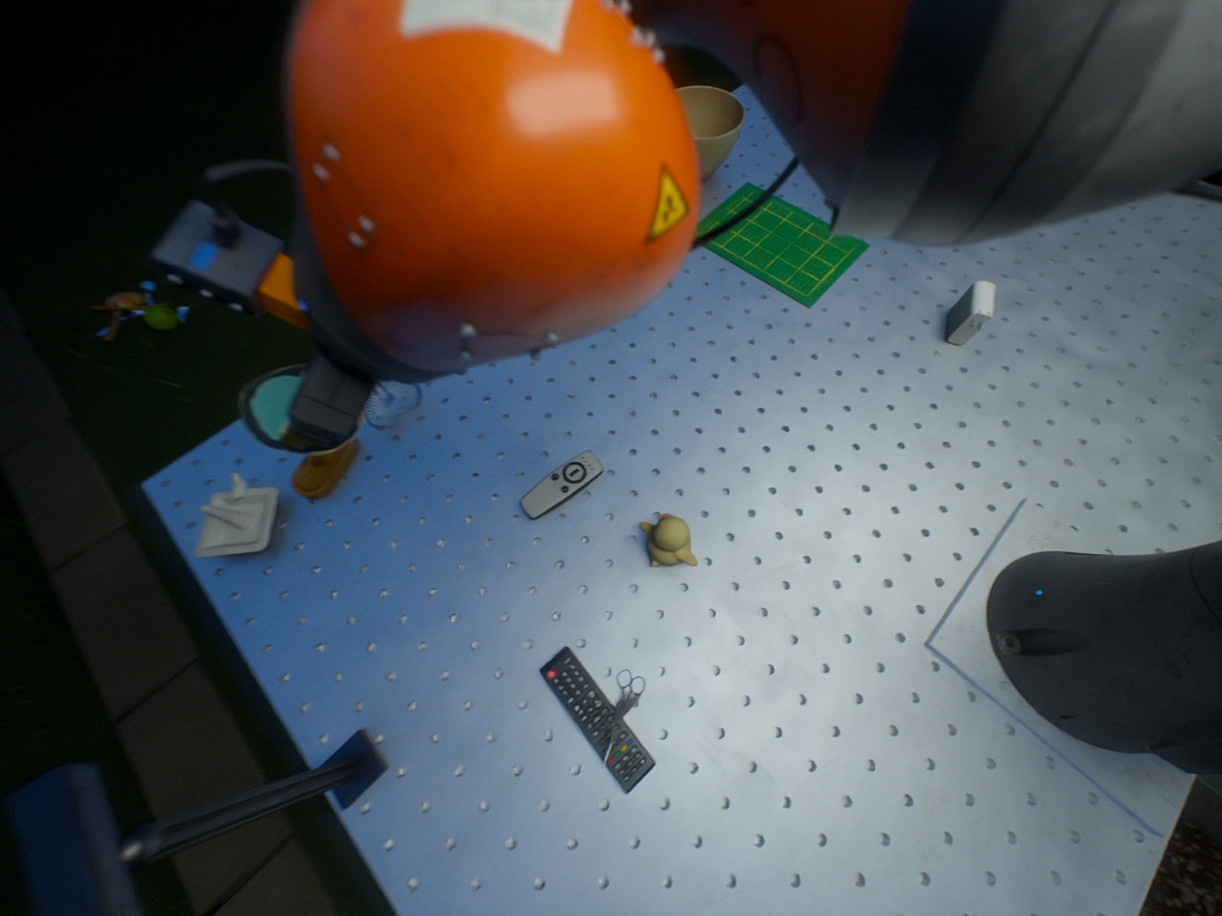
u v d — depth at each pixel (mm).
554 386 775
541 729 563
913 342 796
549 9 105
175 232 227
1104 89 101
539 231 120
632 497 700
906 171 128
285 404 405
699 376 776
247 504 685
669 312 840
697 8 163
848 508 674
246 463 726
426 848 516
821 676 580
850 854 506
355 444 725
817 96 139
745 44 157
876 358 784
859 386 761
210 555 639
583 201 118
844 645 595
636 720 565
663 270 156
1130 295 829
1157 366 764
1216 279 840
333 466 705
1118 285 840
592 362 794
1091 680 489
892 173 130
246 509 684
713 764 544
